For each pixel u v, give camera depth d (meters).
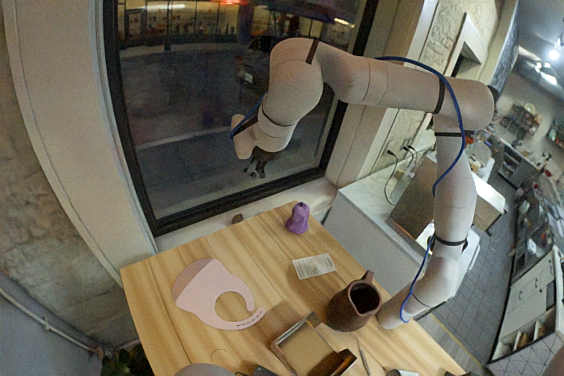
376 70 0.261
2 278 0.326
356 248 1.413
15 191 0.314
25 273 0.413
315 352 0.545
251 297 0.657
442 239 0.457
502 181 4.658
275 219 0.925
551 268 1.284
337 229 1.511
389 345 0.592
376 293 0.560
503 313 1.741
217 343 0.533
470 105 0.276
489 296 1.922
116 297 0.789
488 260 2.368
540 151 3.875
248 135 0.404
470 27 1.200
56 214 0.447
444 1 0.854
